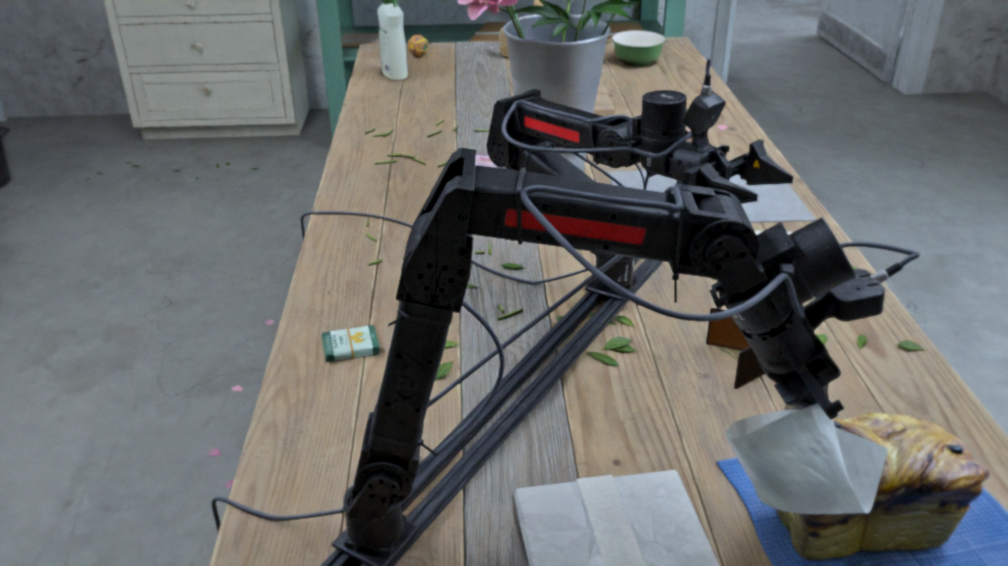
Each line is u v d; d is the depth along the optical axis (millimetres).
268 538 1026
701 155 1189
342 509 1008
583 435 1174
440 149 1998
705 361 1311
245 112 4305
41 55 4543
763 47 5656
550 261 1566
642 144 1260
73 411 2625
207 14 4058
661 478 1088
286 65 4197
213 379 2751
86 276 3289
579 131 1350
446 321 819
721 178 1151
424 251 761
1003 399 2640
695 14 4612
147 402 2658
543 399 1239
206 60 4165
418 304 808
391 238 1642
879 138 4361
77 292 3193
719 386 1260
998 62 4807
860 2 5272
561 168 1441
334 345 1325
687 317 677
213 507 1097
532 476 1109
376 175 1881
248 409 2626
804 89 4976
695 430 1181
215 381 2743
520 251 1597
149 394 2690
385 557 967
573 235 772
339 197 1792
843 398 1236
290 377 1286
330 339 1339
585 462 1130
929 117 4597
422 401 866
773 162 1198
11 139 4433
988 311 3044
